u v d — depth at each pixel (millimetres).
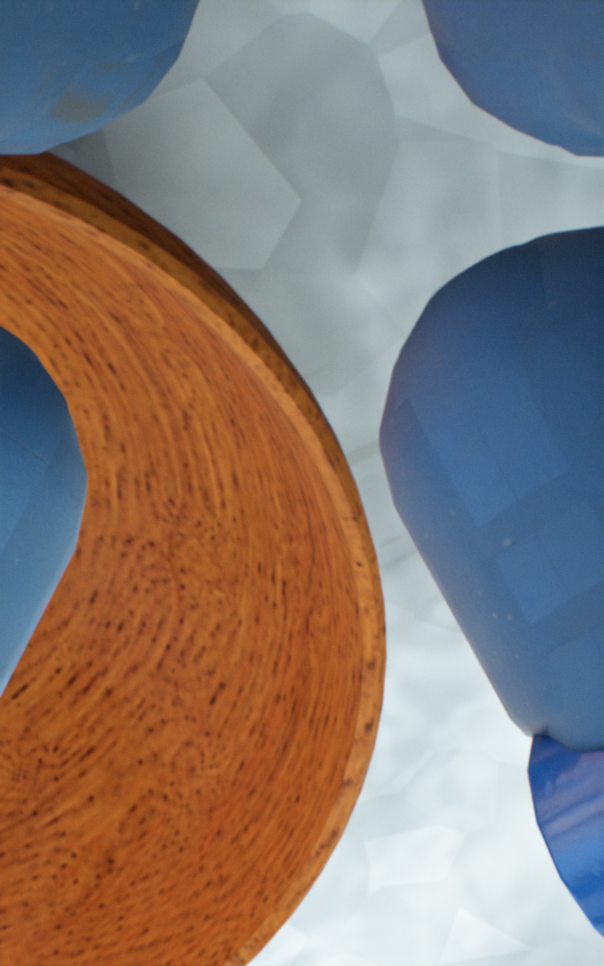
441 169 273
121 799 288
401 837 332
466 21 105
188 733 282
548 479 121
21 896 292
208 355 247
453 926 343
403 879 337
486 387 122
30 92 103
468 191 275
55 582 141
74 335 262
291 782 268
